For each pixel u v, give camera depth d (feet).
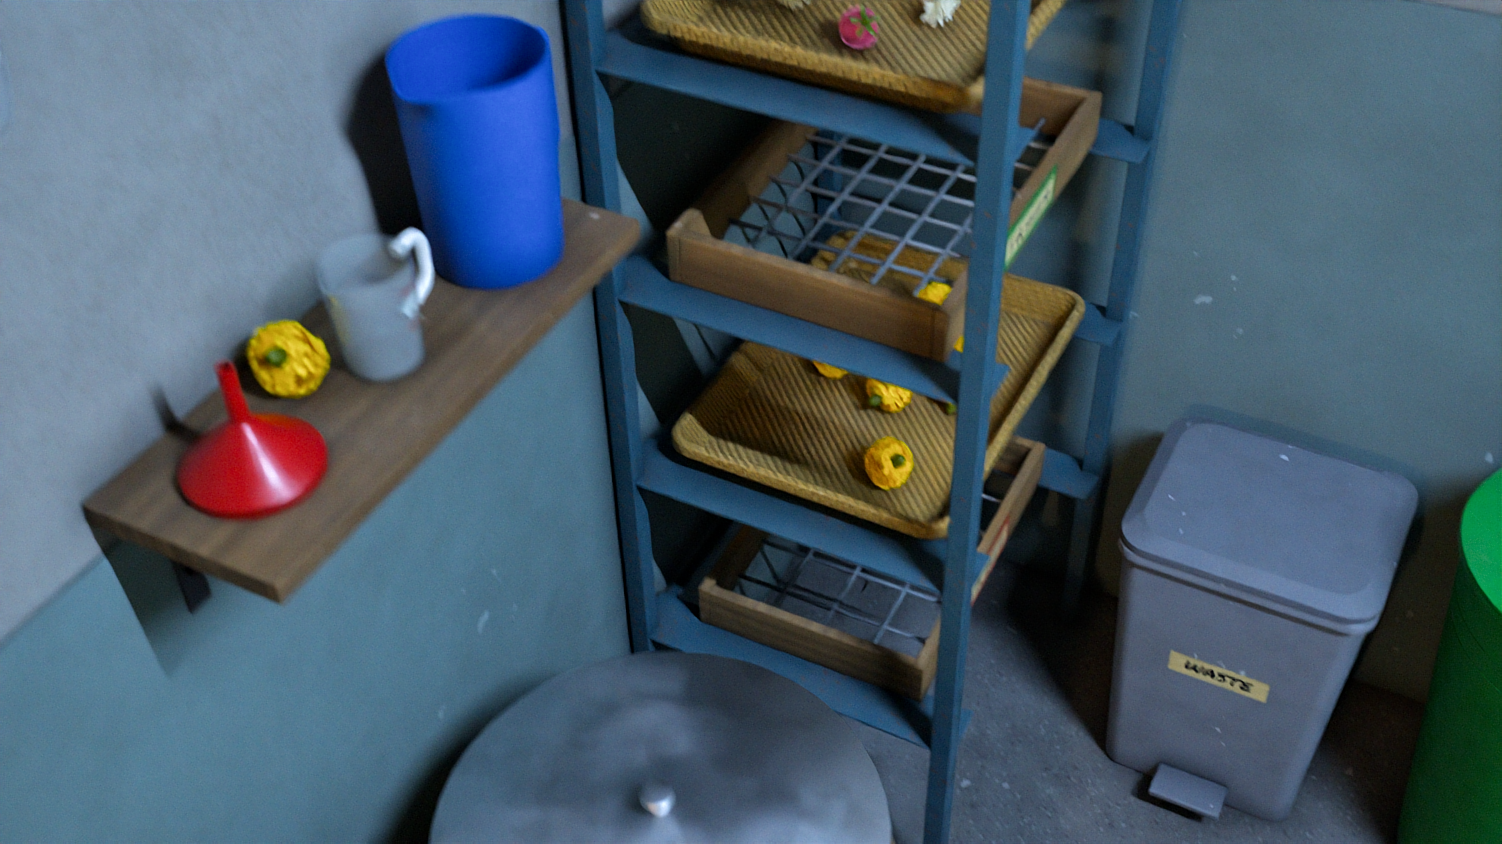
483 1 4.504
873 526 5.838
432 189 4.074
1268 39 5.947
